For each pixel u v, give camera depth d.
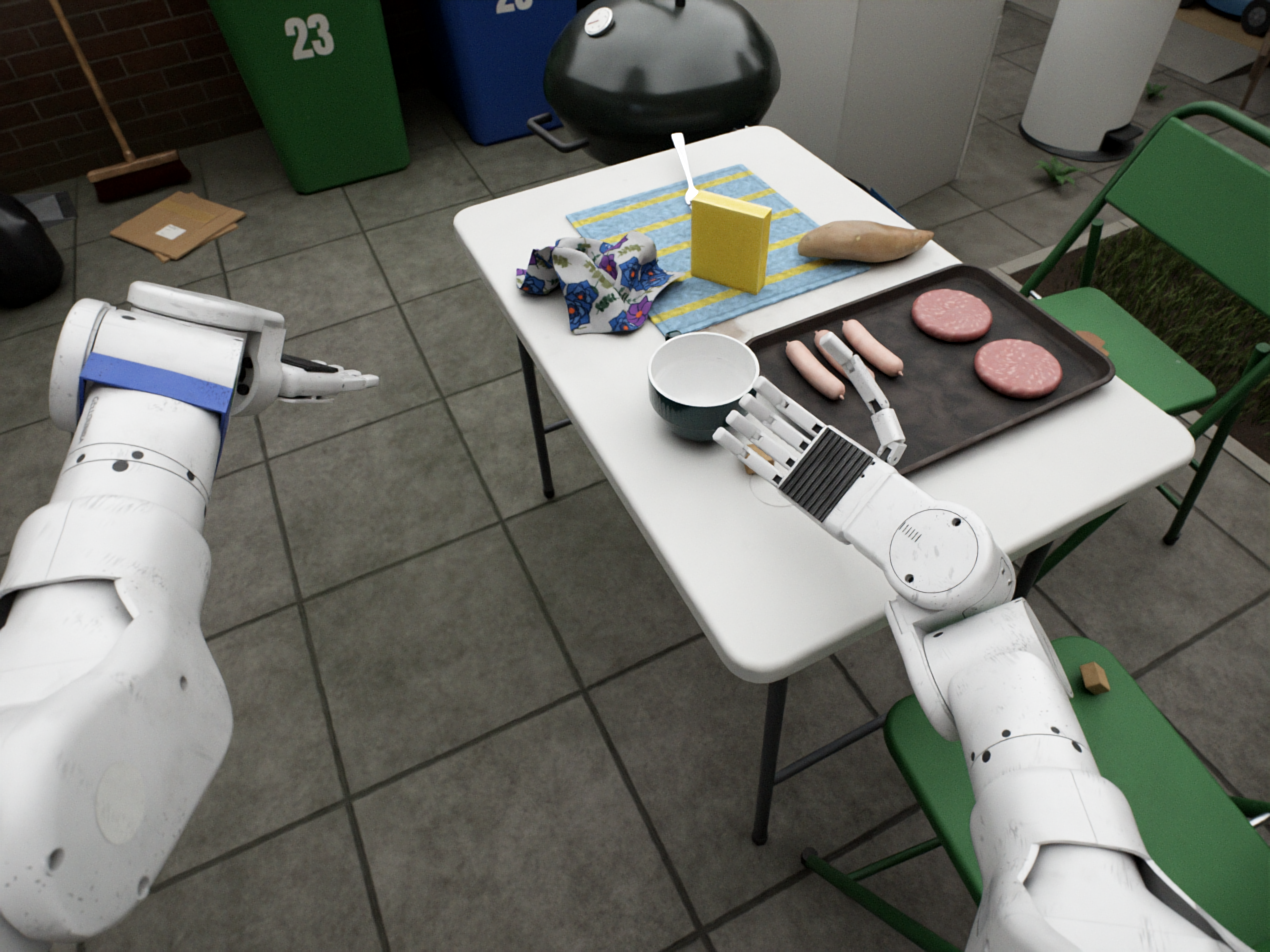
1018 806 0.439
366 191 2.719
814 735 1.382
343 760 1.391
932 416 0.883
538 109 2.861
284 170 2.855
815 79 2.077
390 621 1.576
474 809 1.325
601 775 1.354
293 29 2.324
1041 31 3.388
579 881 1.243
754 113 1.484
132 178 2.762
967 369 0.932
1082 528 1.361
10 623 0.353
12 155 2.777
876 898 0.980
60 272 2.379
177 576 0.395
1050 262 1.450
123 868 0.287
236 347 0.488
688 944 1.178
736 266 1.025
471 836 1.296
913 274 1.065
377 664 1.514
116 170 2.700
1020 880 0.400
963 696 0.536
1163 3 2.288
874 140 2.205
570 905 1.221
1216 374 1.922
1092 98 2.512
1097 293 1.448
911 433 0.868
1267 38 2.678
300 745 1.413
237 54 2.325
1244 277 1.164
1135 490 0.815
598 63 1.415
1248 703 1.376
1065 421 0.873
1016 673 0.521
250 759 1.399
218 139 3.054
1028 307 0.984
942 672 0.560
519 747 1.393
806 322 0.979
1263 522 1.630
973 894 0.816
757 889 1.223
